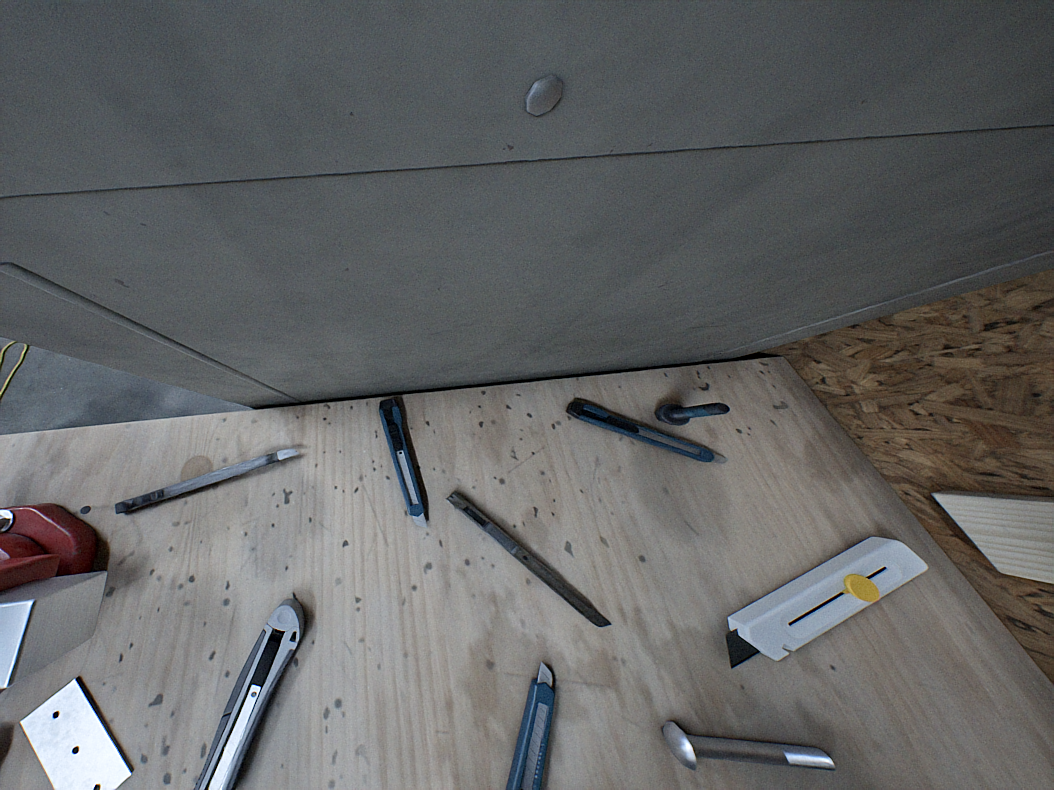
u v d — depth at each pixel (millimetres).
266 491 258
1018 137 74
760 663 208
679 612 221
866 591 212
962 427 221
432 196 72
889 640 213
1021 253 140
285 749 191
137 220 70
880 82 57
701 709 198
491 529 236
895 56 53
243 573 232
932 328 226
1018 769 186
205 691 203
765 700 200
